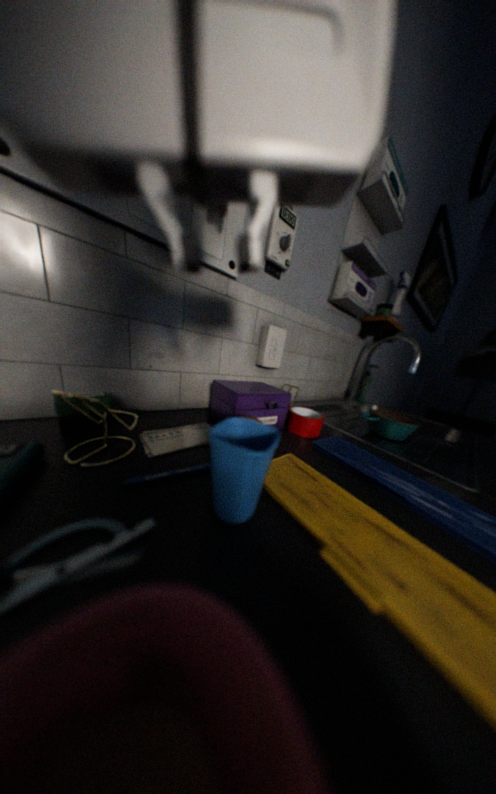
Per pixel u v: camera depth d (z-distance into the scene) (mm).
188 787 66
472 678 110
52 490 184
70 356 305
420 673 109
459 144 853
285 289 533
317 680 101
